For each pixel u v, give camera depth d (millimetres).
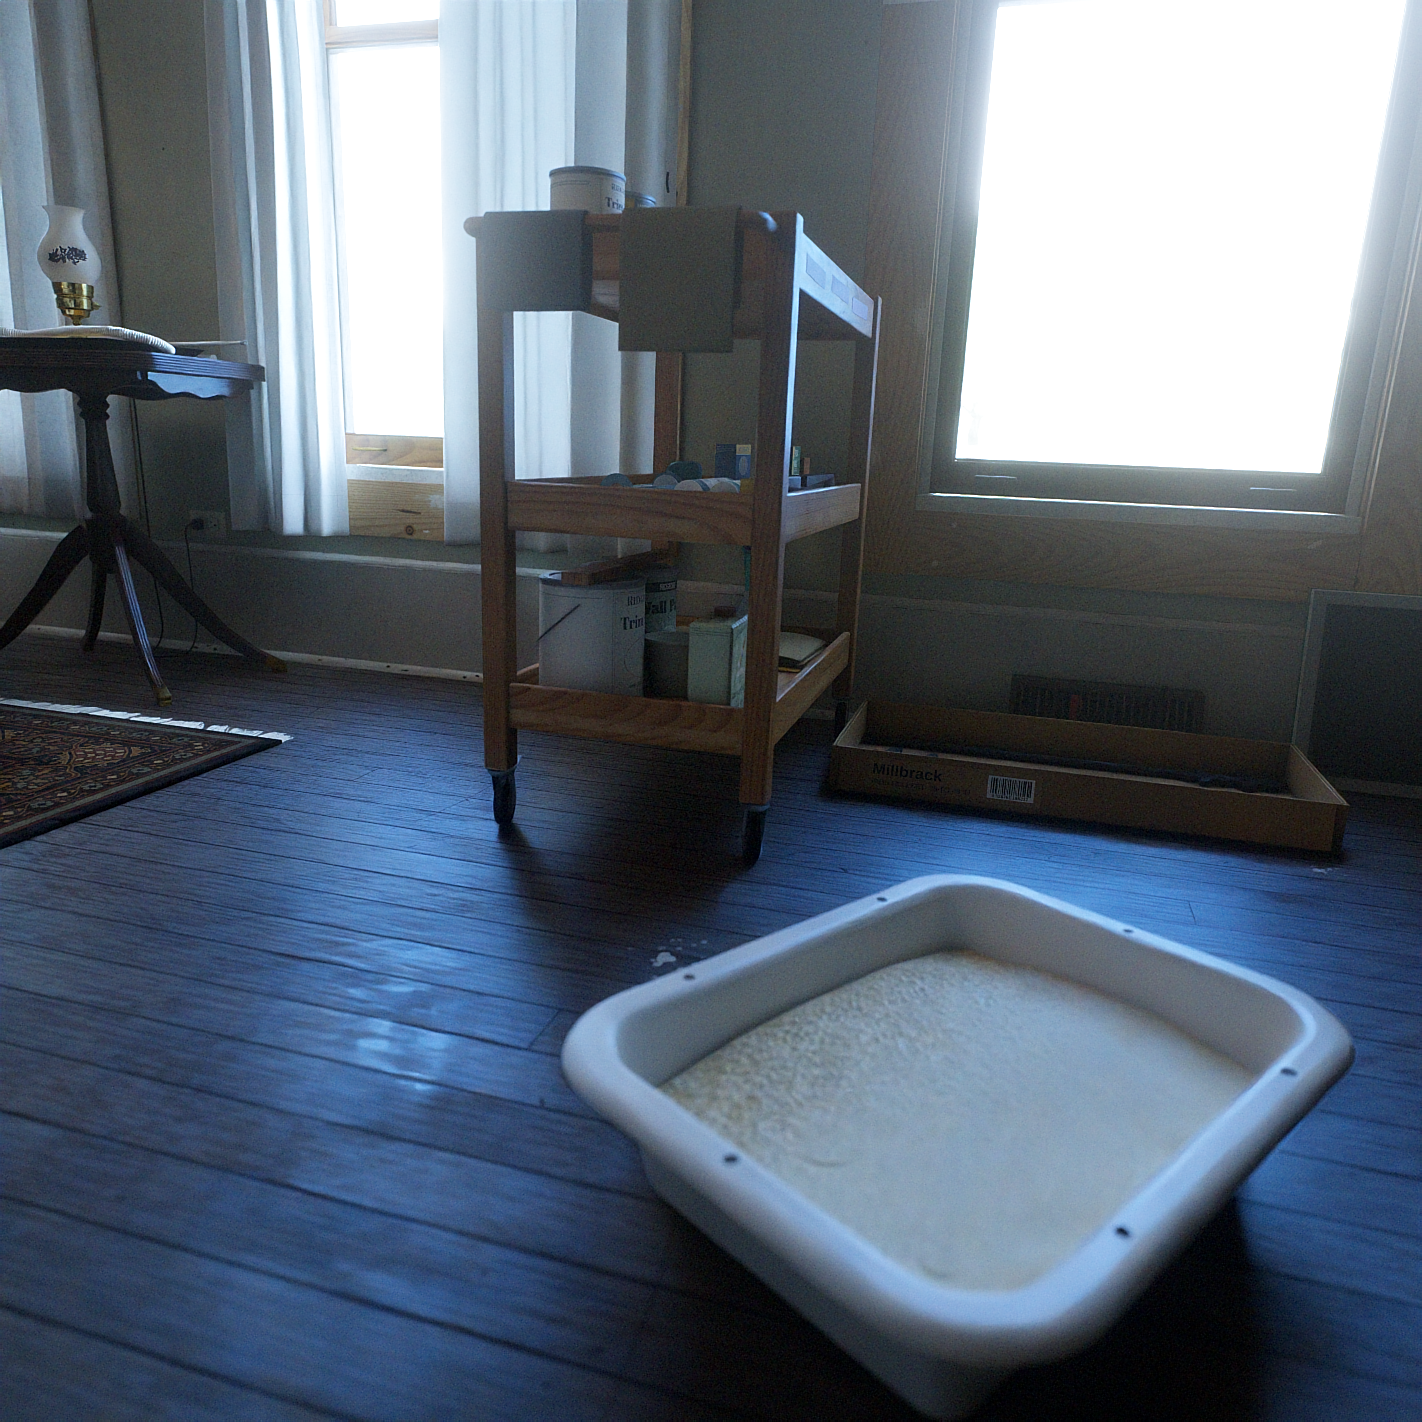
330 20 2500
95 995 1137
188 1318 732
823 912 1413
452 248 2351
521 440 2438
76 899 1362
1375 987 1269
